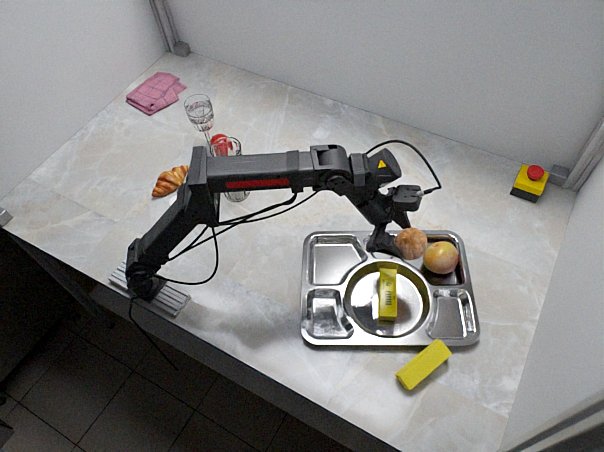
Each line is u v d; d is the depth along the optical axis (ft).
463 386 3.231
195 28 5.125
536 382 2.817
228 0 4.592
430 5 3.623
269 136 4.646
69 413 5.778
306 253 3.785
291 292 3.683
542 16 3.288
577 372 2.210
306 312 3.503
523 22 3.380
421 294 3.614
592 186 3.606
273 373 3.334
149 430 5.627
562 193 4.109
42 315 5.681
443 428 3.088
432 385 3.243
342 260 3.823
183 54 5.363
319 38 4.389
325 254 3.861
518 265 3.733
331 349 3.414
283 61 4.842
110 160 4.553
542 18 3.298
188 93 5.056
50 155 4.617
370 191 2.897
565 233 3.843
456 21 3.617
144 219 4.140
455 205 4.085
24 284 5.257
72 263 3.917
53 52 4.232
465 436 3.056
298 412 4.952
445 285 3.583
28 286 5.318
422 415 3.138
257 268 3.816
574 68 3.448
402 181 4.258
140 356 6.141
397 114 4.618
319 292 3.623
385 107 4.627
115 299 5.783
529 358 3.238
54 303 5.776
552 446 1.733
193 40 5.290
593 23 3.166
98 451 5.523
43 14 4.021
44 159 4.574
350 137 4.593
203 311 3.624
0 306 5.092
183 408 5.751
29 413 5.800
